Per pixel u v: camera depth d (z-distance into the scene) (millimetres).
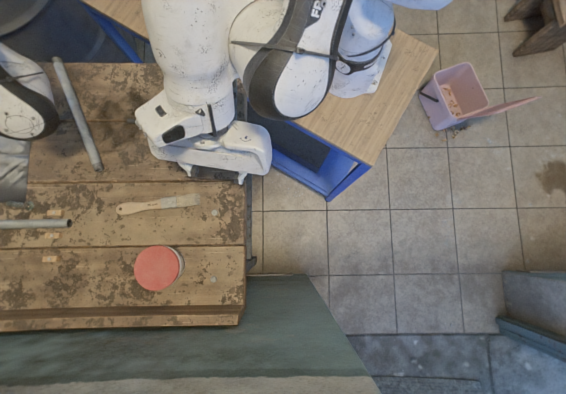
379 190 1562
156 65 739
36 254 678
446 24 1687
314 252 1519
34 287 669
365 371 392
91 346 500
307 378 372
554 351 1187
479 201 1556
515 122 1612
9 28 1065
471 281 1502
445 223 1540
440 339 1466
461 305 1489
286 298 876
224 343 501
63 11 1163
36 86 515
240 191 698
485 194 1561
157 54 327
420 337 1467
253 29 308
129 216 690
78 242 682
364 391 340
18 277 671
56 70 716
